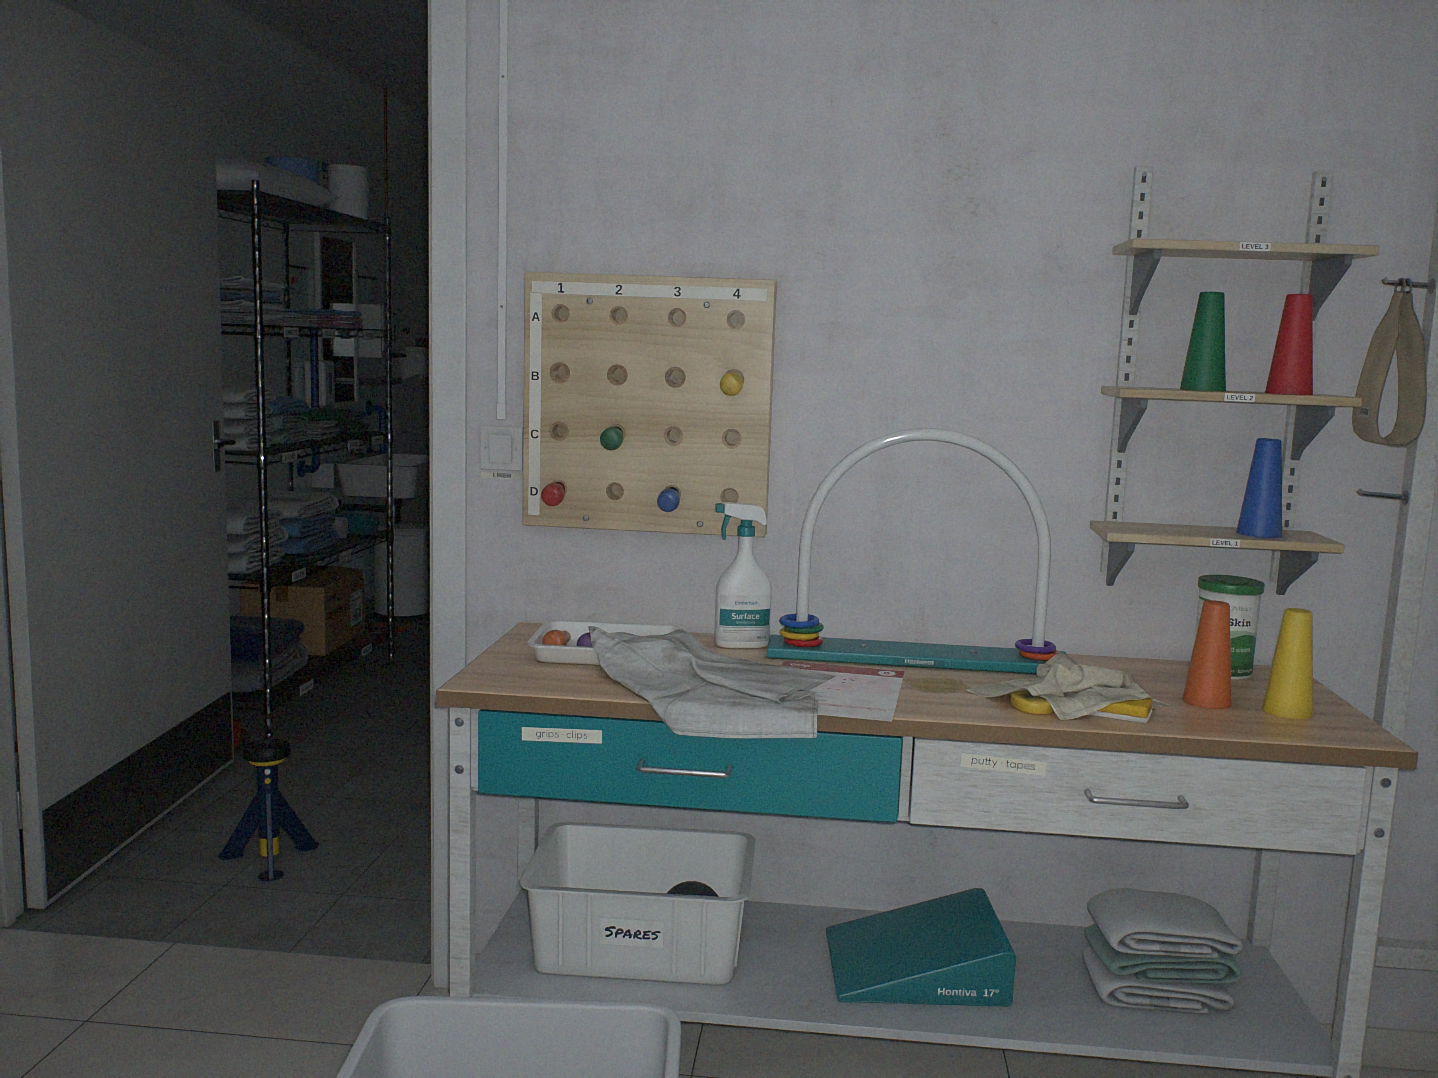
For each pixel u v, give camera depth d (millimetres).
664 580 2395
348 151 5427
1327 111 2150
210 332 3553
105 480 3017
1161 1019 2063
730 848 2349
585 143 2279
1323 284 2112
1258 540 2101
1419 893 2350
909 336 2278
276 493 4519
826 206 2256
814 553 2358
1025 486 2162
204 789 3613
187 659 3491
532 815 2436
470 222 2322
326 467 5171
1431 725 2298
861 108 2223
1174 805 1827
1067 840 2399
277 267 4819
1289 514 2244
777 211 2266
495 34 2264
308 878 3053
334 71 5243
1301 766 1838
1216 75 2158
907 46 2200
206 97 3469
